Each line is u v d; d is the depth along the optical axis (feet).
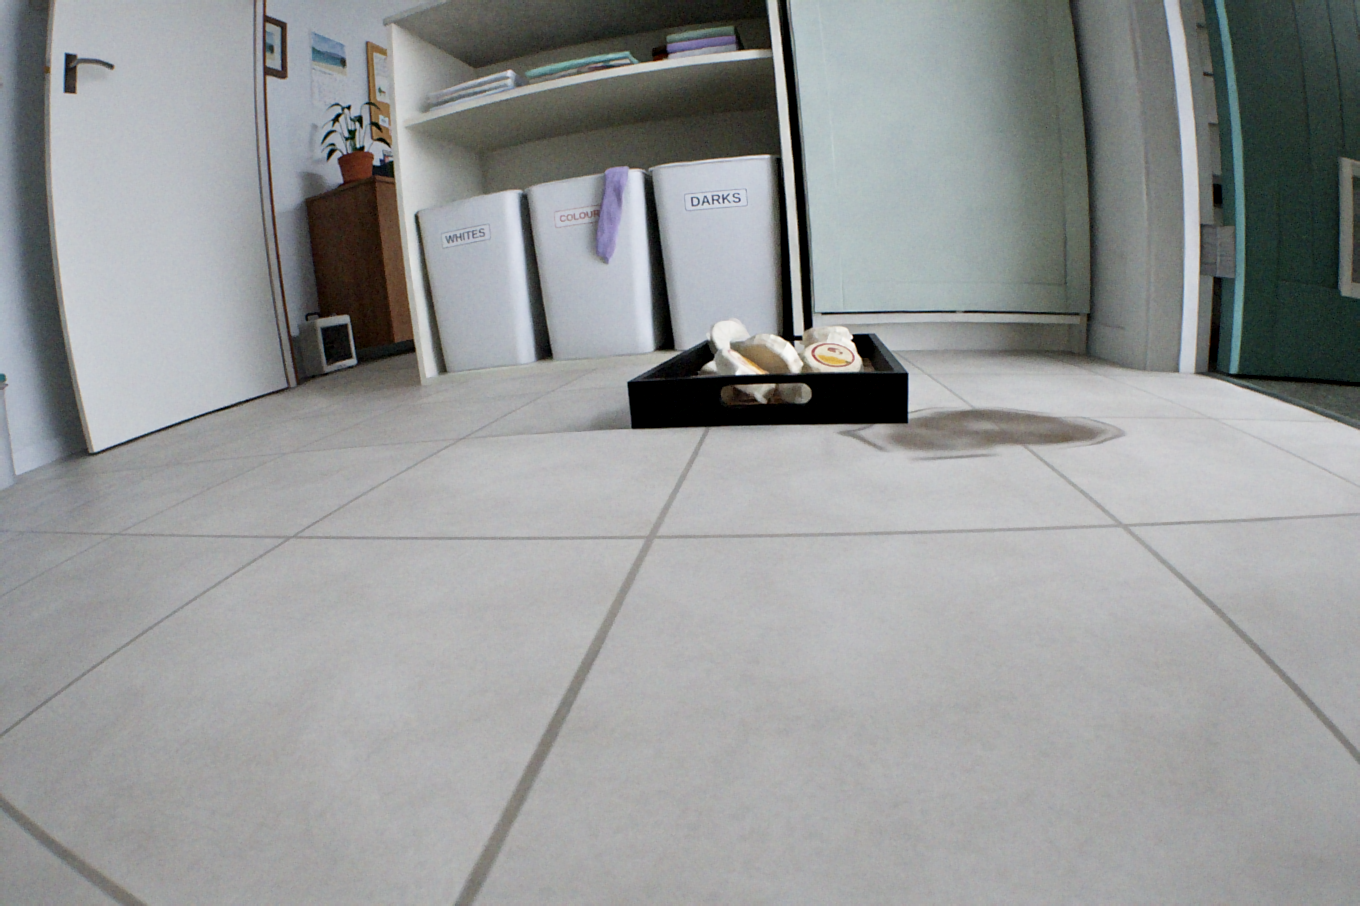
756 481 1.545
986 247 3.412
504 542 1.299
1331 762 0.422
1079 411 2.026
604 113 4.306
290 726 0.715
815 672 0.781
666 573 1.100
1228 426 1.720
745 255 3.787
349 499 1.719
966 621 0.849
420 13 3.389
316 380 6.771
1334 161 2.023
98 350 3.716
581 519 1.394
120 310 3.900
